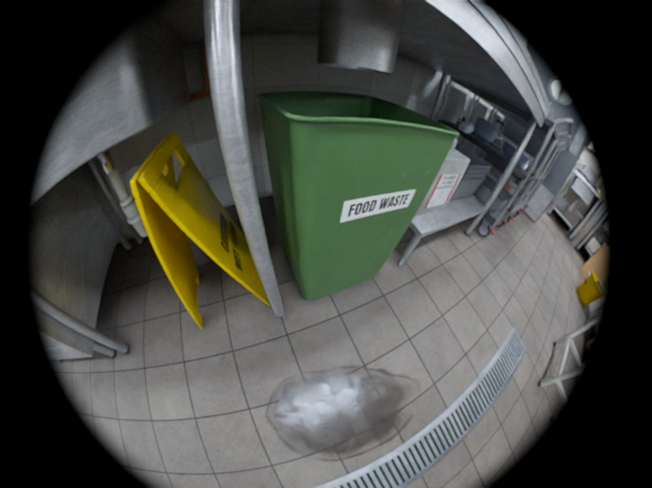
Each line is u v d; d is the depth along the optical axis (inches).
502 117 47.10
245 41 17.06
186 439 12.18
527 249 37.93
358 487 10.39
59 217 9.58
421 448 13.06
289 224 18.12
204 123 24.73
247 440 14.00
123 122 5.80
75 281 11.81
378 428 15.73
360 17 6.59
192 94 19.84
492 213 35.55
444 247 35.37
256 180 37.96
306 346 22.62
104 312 19.90
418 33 10.62
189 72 17.14
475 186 30.36
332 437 15.15
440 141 11.83
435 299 27.57
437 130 10.56
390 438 14.70
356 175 11.84
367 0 5.41
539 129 21.74
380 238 20.15
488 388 16.75
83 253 14.33
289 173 11.92
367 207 14.96
